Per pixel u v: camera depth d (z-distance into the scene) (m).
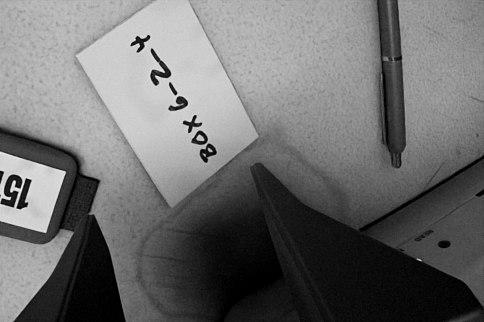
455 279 0.095
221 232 0.295
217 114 0.277
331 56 0.310
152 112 0.260
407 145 0.353
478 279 0.290
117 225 0.265
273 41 0.290
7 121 0.231
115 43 0.245
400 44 0.321
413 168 0.360
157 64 0.257
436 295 0.093
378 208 0.350
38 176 0.229
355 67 0.320
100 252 0.154
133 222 0.269
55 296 0.125
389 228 0.335
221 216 0.293
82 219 0.156
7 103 0.230
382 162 0.344
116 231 0.266
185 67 0.264
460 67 0.367
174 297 0.288
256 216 0.304
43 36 0.232
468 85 0.375
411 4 0.334
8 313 0.245
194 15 0.262
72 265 0.135
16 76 0.230
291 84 0.300
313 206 0.323
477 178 0.366
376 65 0.328
